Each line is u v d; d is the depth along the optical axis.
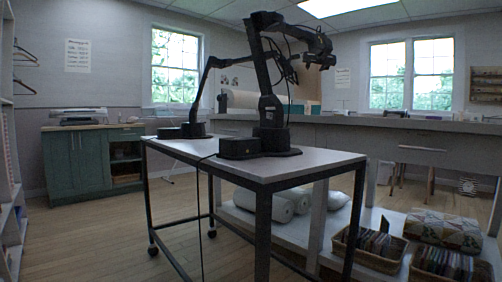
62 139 1.953
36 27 1.978
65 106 2.332
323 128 1.091
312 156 0.714
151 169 3.196
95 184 2.219
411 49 3.127
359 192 0.762
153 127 3.153
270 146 0.724
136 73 2.884
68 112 2.005
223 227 1.846
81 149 2.085
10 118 1.422
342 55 3.913
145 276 1.184
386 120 0.863
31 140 2.109
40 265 1.118
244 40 4.120
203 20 3.476
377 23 3.288
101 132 2.210
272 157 0.687
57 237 1.454
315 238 1.171
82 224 1.703
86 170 2.143
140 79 2.935
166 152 0.929
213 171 0.628
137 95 2.936
